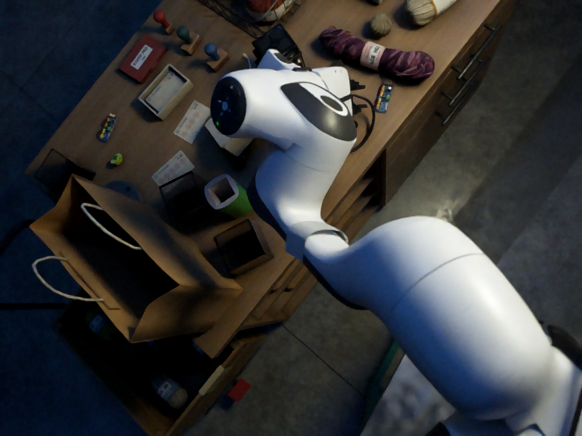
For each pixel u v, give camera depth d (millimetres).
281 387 1746
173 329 747
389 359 1559
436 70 916
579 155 1673
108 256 843
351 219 1503
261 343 1791
